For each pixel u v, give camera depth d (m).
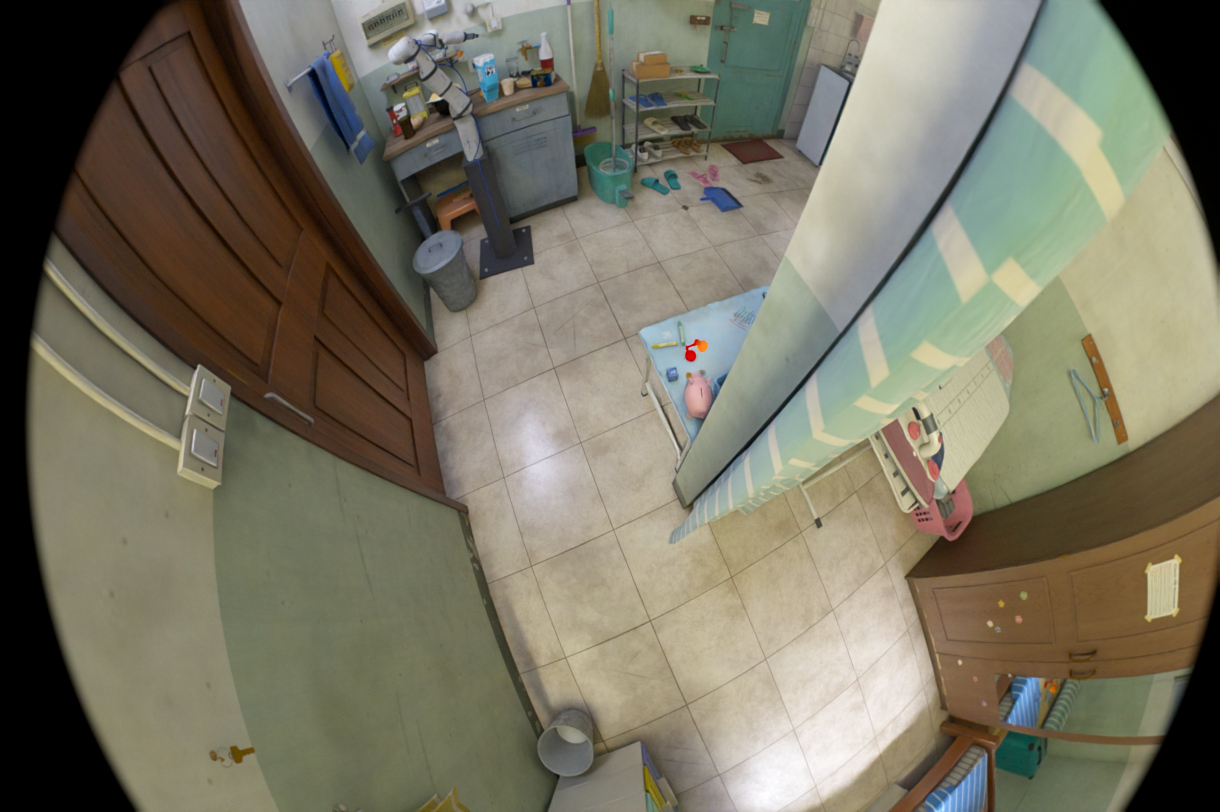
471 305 1.881
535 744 1.028
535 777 0.875
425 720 0.582
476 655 0.999
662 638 1.324
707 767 1.108
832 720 1.148
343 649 0.459
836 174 0.259
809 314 0.391
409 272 1.608
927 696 1.118
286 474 0.477
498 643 1.214
